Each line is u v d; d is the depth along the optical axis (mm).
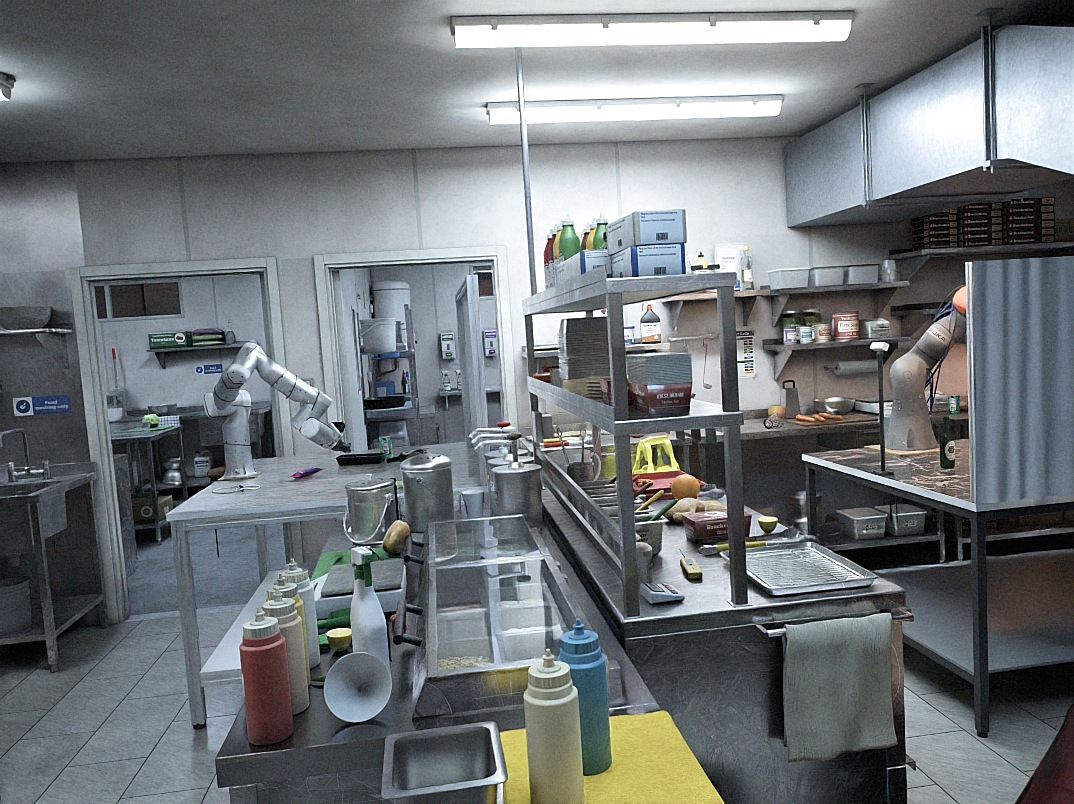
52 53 3054
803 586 1889
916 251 5099
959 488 3143
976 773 2753
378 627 1640
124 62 3194
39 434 4776
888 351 5280
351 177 4905
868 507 5517
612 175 5116
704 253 5233
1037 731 2997
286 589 1633
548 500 3151
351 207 4918
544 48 3339
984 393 2855
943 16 3266
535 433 3274
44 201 4686
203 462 9305
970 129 3477
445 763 1223
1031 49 3103
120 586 4920
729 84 4015
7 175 4650
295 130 4349
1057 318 2875
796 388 5203
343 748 1419
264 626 1422
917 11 3193
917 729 3066
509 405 5122
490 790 1089
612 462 4597
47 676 4137
